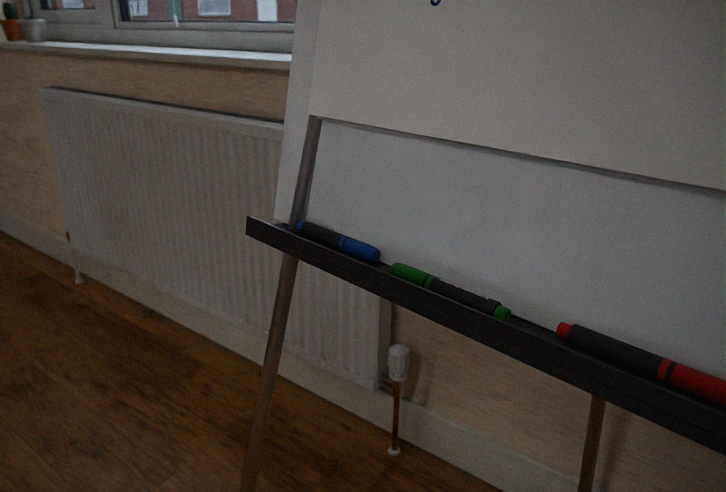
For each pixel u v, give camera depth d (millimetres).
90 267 2189
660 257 413
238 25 1499
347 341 1281
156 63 1551
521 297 495
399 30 552
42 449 1344
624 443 1026
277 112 1317
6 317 1928
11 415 1458
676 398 360
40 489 1231
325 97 634
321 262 592
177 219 1563
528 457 1157
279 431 1399
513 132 475
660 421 368
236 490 1226
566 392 1069
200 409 1477
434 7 521
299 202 683
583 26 427
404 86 553
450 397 1255
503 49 475
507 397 1158
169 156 1492
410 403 1318
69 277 2218
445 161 539
